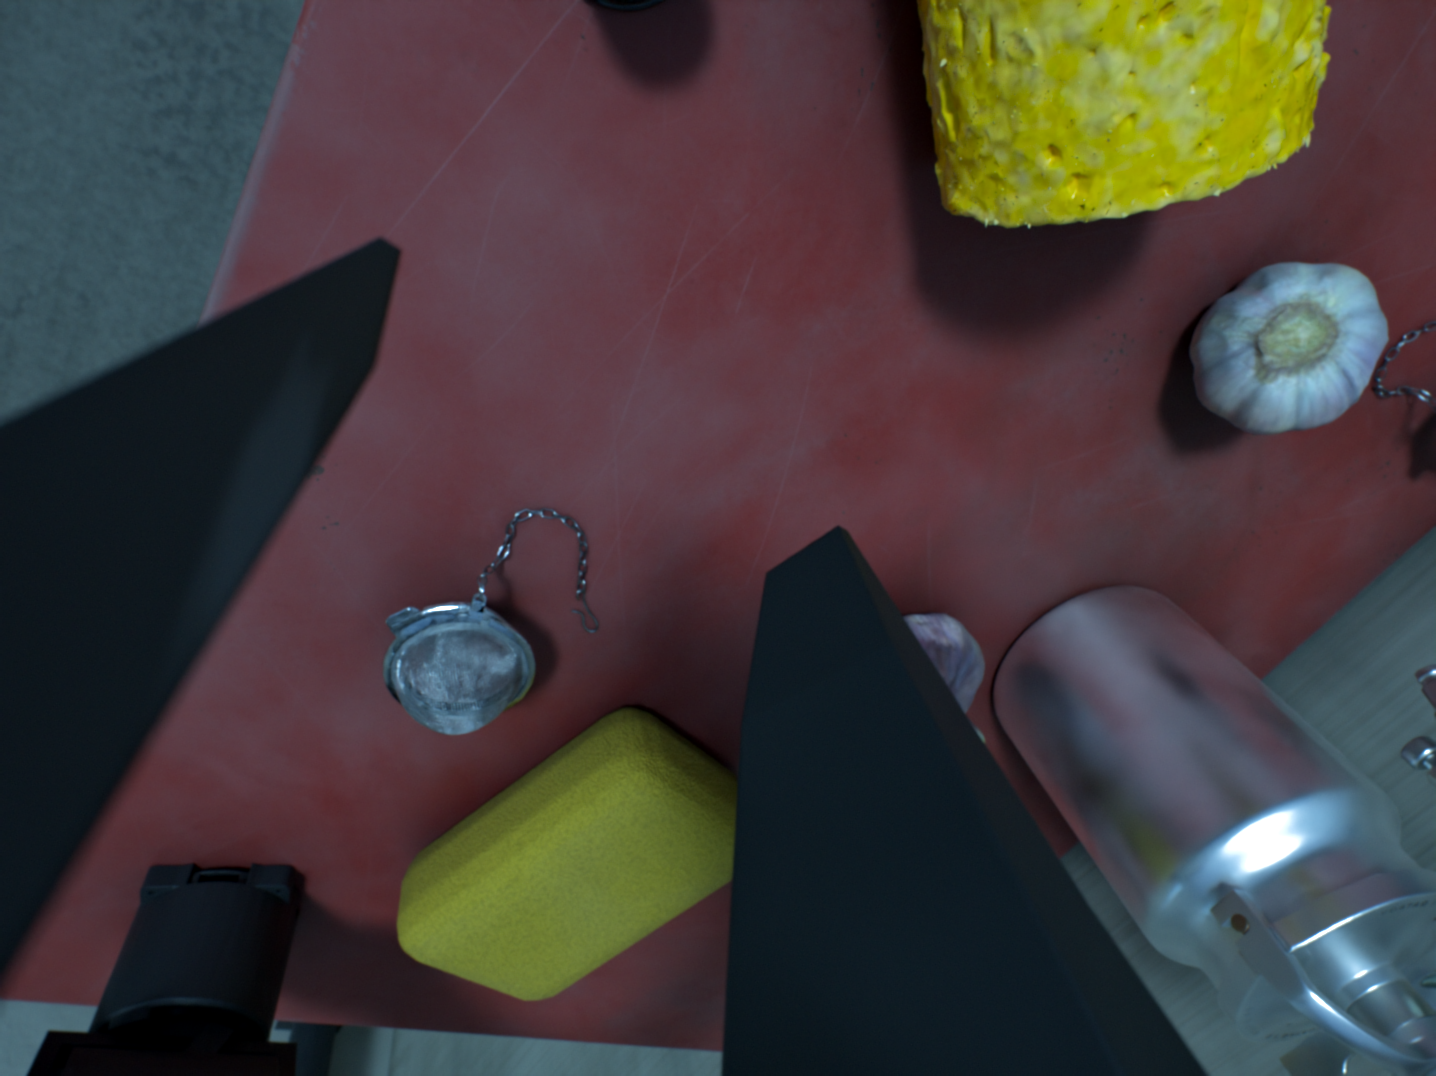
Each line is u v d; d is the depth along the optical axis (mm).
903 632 73
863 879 64
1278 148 173
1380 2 244
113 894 338
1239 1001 257
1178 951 287
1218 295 289
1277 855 260
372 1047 1365
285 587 275
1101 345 291
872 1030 60
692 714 351
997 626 361
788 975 67
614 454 274
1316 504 361
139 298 1145
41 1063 264
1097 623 342
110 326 1157
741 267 248
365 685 306
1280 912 252
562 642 314
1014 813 63
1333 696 401
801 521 306
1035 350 286
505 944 330
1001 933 56
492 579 291
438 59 203
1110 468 324
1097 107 167
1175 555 360
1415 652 379
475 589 292
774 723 76
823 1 213
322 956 390
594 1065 837
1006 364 287
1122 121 167
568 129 217
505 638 275
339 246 221
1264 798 266
